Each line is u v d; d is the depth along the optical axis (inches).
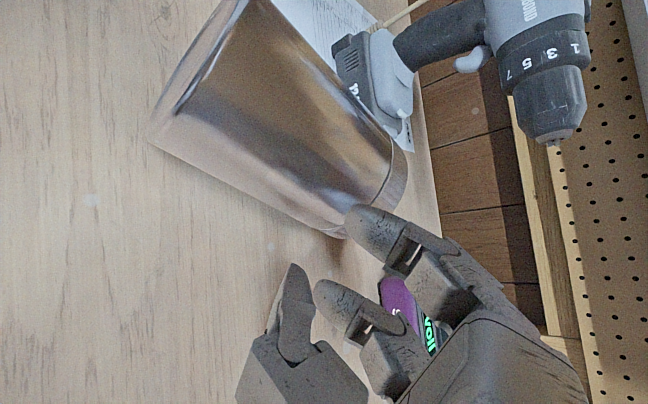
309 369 3.43
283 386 3.14
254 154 5.83
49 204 5.61
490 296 4.26
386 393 5.70
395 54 12.00
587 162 14.99
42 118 5.71
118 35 6.93
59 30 6.10
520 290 19.61
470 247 21.74
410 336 6.13
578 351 16.05
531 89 8.75
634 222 13.88
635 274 13.88
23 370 5.06
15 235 5.21
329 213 7.74
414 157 19.14
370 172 7.42
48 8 6.01
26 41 5.69
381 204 8.17
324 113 6.14
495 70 20.43
